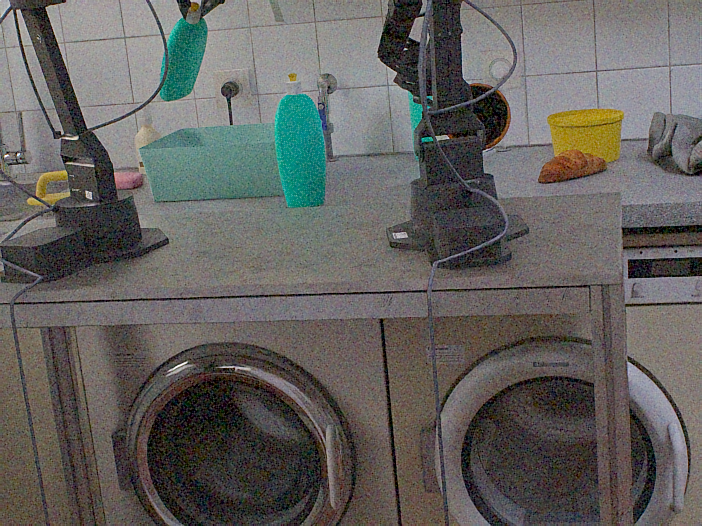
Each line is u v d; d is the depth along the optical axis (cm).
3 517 251.1
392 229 184.6
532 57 260.0
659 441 210.6
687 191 207.7
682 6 250.8
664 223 202.0
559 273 156.1
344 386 225.6
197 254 184.8
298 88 218.8
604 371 157.9
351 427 227.6
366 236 185.7
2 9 282.8
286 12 268.7
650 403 209.3
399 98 268.5
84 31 279.9
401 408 224.4
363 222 195.2
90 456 242.6
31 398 241.9
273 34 270.7
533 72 260.8
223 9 271.6
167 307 168.8
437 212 172.5
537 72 260.6
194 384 227.6
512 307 158.4
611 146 237.8
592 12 254.9
